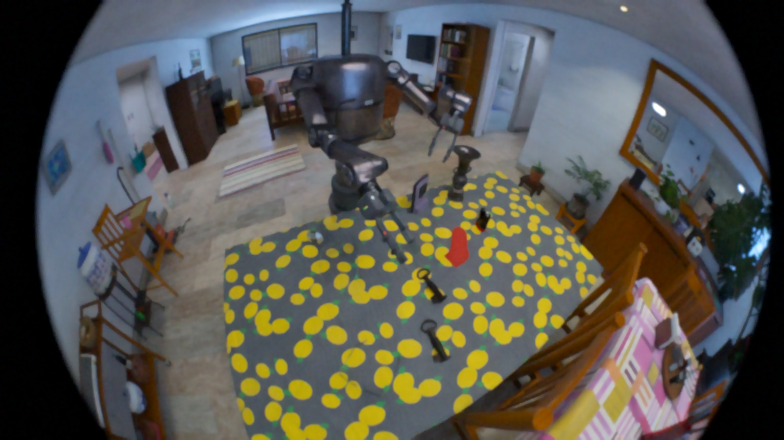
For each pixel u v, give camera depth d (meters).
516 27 2.567
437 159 3.032
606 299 0.808
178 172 2.584
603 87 1.522
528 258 0.877
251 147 3.115
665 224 1.068
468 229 0.981
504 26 2.511
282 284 0.716
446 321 0.676
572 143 2.158
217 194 2.234
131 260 1.030
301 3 2.648
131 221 0.827
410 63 4.686
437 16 3.298
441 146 3.341
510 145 3.699
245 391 0.425
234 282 0.685
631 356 0.517
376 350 0.594
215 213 2.002
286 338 0.581
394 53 5.150
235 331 0.556
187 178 2.462
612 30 1.069
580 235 2.156
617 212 1.501
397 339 0.625
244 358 0.500
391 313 0.687
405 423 0.440
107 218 0.682
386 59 5.636
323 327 0.628
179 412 0.574
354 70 0.885
